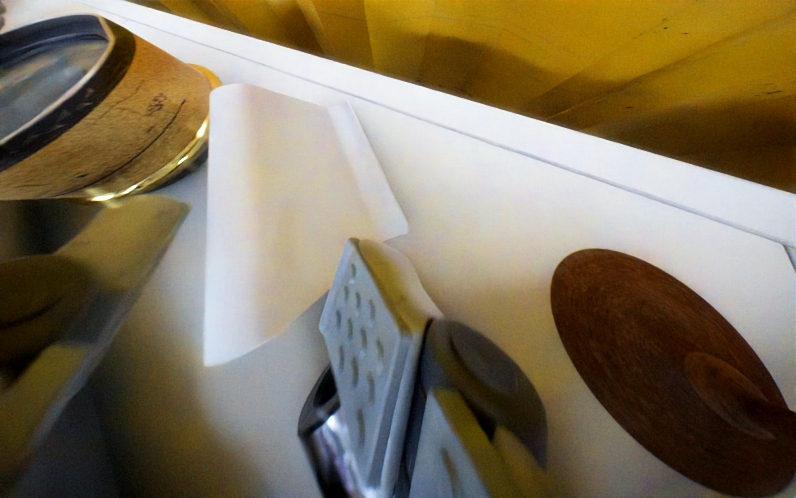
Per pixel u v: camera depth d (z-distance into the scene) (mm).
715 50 151
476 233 116
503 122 151
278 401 91
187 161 139
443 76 403
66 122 89
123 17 311
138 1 761
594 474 74
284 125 113
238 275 62
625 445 76
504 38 263
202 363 100
